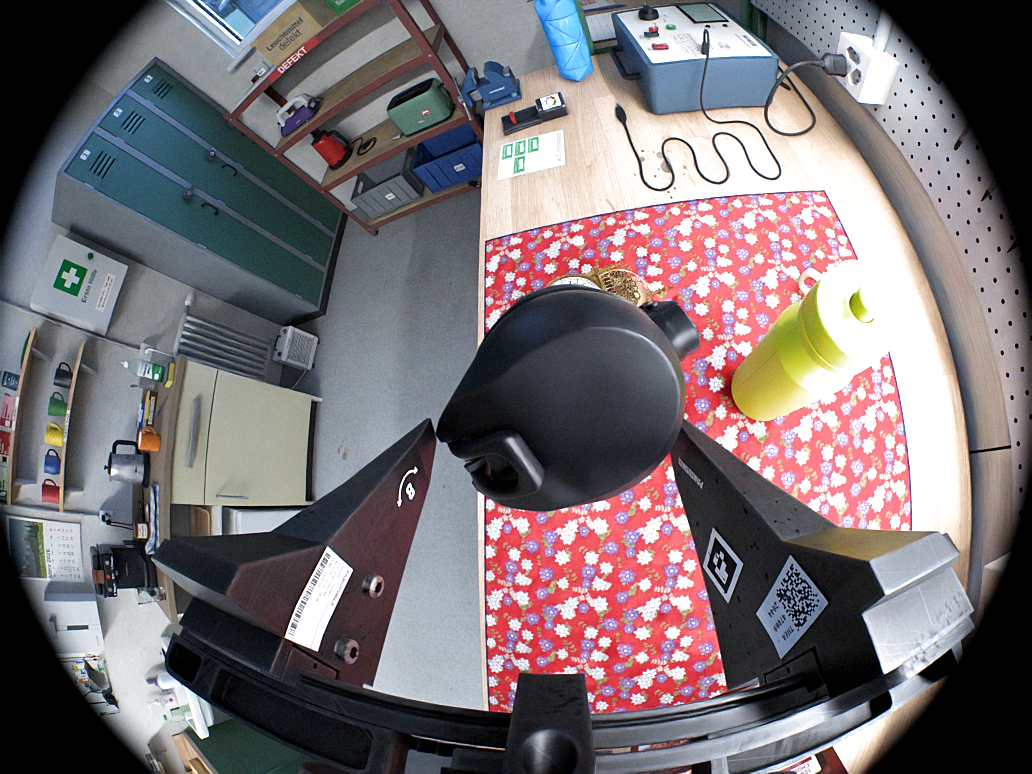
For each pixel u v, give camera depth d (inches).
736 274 14.79
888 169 10.92
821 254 13.06
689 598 12.39
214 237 50.90
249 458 54.44
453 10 38.99
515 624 14.92
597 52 23.19
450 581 53.10
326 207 80.67
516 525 16.21
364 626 2.74
